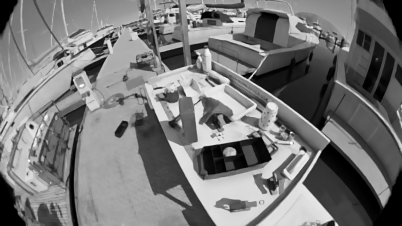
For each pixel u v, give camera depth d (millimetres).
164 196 1108
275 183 408
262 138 528
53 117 1323
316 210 397
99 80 3485
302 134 542
